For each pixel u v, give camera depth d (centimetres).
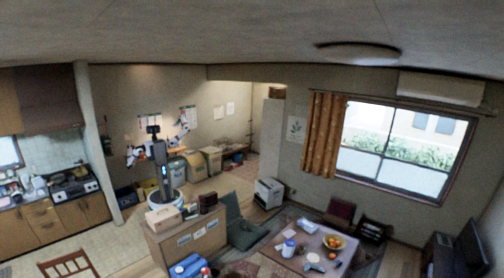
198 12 61.6
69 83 198.1
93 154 215.9
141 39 105.3
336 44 108.6
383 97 202.2
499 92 132.0
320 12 56.5
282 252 188.9
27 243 179.1
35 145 210.0
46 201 192.7
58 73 186.0
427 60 115.5
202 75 378.7
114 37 92.9
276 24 76.2
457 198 177.7
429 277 151.4
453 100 153.8
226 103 446.4
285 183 335.2
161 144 258.3
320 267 168.7
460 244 149.4
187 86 362.1
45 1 36.3
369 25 63.1
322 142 262.1
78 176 228.8
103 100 263.5
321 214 303.2
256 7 56.3
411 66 164.4
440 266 149.3
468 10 32.4
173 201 288.3
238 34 99.5
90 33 77.8
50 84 183.2
